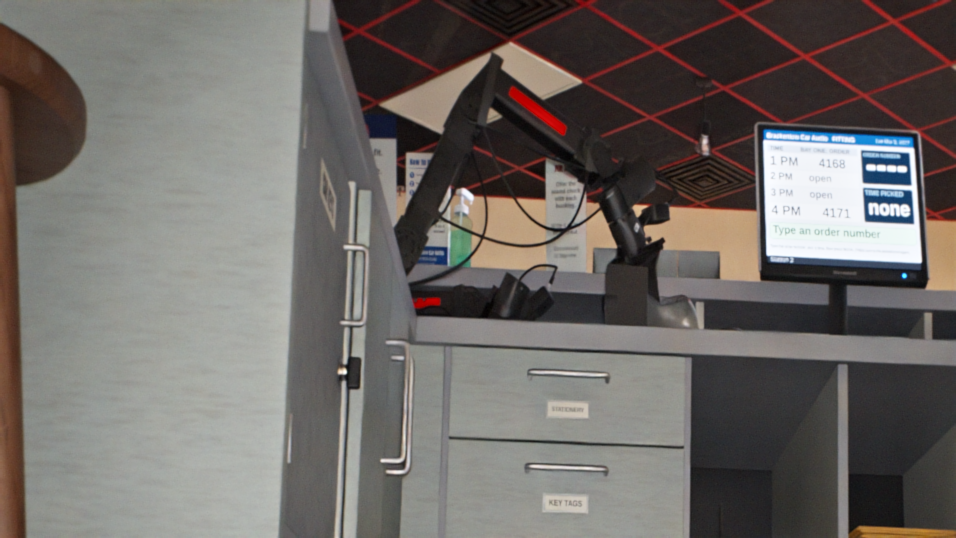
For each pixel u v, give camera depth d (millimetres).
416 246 2745
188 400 1539
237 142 1583
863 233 3334
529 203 10854
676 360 2718
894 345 2754
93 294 1548
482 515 2650
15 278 1208
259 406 1543
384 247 2188
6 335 1189
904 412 3070
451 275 3430
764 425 3194
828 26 8444
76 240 1555
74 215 1558
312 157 1697
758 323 3626
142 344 1544
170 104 1583
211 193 1572
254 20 1604
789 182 3365
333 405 1895
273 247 1569
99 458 1524
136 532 1515
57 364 1534
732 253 10914
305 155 1652
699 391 2955
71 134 1316
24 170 1392
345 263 1969
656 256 2958
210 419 1538
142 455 1527
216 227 1568
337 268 1901
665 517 2674
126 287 1551
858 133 3427
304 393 1680
